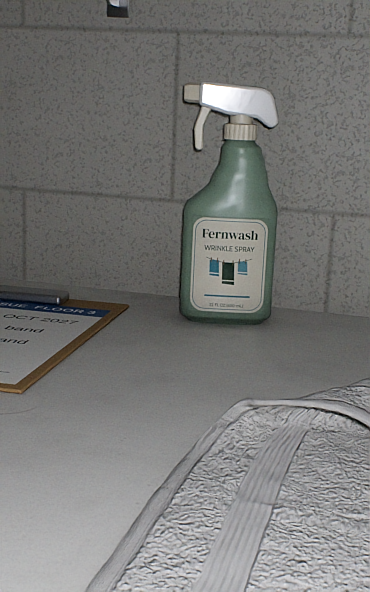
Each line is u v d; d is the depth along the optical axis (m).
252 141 0.914
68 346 0.827
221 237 0.920
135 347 0.848
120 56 1.060
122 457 0.589
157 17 1.037
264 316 0.948
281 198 1.044
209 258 0.927
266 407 0.621
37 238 1.143
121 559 0.454
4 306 0.966
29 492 0.532
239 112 0.904
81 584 0.436
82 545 0.473
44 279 1.154
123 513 0.511
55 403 0.686
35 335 0.857
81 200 1.115
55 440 0.613
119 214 1.105
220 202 0.913
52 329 0.882
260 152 0.918
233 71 1.027
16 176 1.132
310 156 1.024
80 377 0.751
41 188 1.126
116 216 1.107
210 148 1.054
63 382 0.736
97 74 1.073
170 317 0.969
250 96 0.900
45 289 1.007
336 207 1.028
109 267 1.125
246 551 0.466
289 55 1.005
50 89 1.093
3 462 0.573
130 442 0.615
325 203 1.031
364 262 1.033
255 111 0.904
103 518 0.504
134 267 1.115
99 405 0.686
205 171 1.062
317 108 1.010
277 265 1.063
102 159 1.095
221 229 0.918
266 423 0.630
